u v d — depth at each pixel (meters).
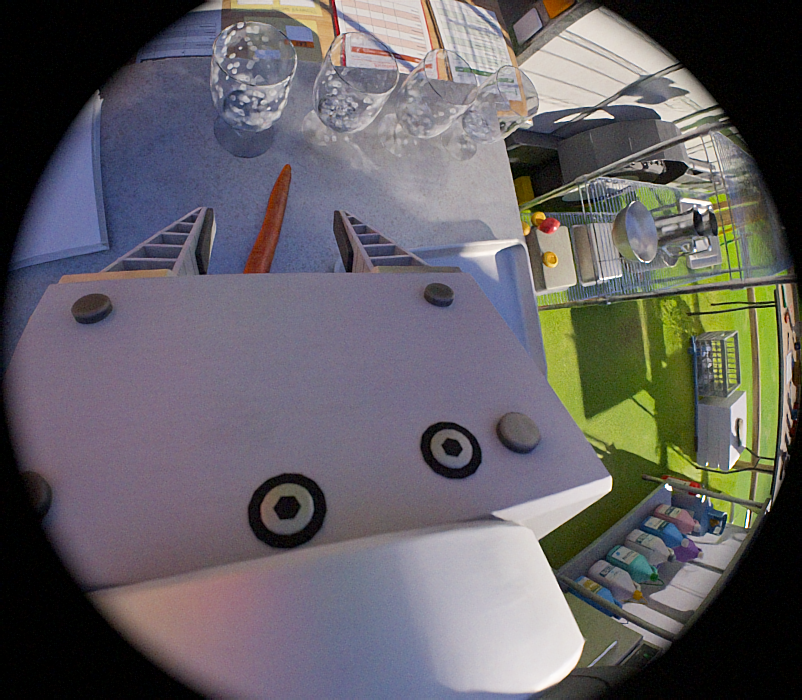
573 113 1.279
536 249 1.532
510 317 0.589
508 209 0.592
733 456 2.645
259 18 0.545
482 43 0.775
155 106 0.353
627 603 2.093
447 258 0.530
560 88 1.086
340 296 0.064
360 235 0.115
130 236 0.348
